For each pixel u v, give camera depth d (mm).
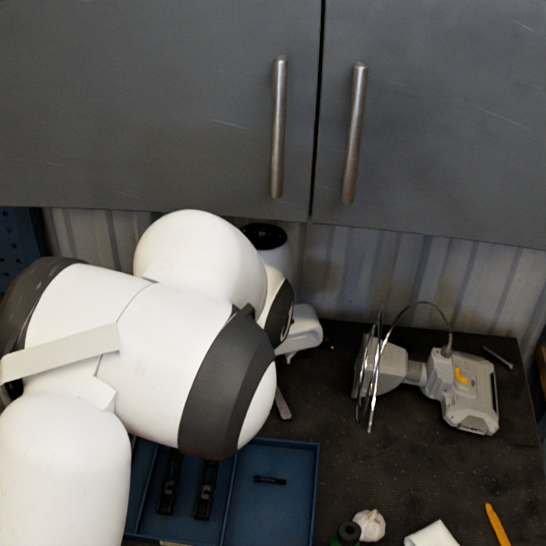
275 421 996
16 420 353
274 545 832
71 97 596
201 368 386
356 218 654
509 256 1024
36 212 1081
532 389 1184
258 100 573
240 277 485
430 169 595
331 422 992
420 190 614
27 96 599
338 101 560
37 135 634
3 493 344
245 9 506
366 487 900
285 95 529
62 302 411
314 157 751
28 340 406
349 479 912
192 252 465
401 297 1135
